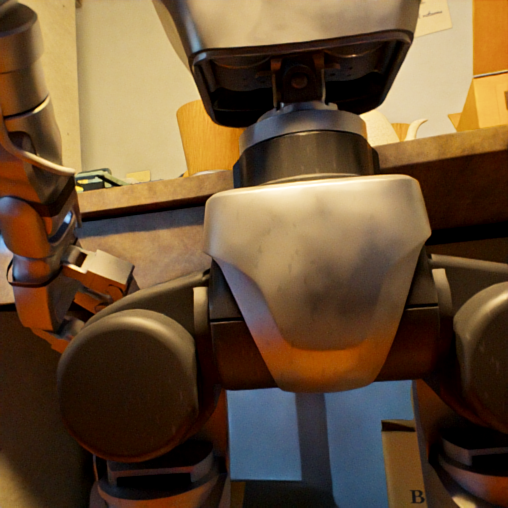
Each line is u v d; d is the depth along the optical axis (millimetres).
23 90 319
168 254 681
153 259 686
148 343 288
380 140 673
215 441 365
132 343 289
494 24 643
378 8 281
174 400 290
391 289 270
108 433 293
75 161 1361
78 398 293
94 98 1434
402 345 280
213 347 286
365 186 278
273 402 1221
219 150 688
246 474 1225
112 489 331
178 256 676
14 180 355
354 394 1169
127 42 1419
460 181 670
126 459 295
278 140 296
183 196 650
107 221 711
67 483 1200
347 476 1159
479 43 660
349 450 1163
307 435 1192
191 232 674
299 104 303
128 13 1426
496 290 290
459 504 314
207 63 320
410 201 278
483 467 318
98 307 512
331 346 269
